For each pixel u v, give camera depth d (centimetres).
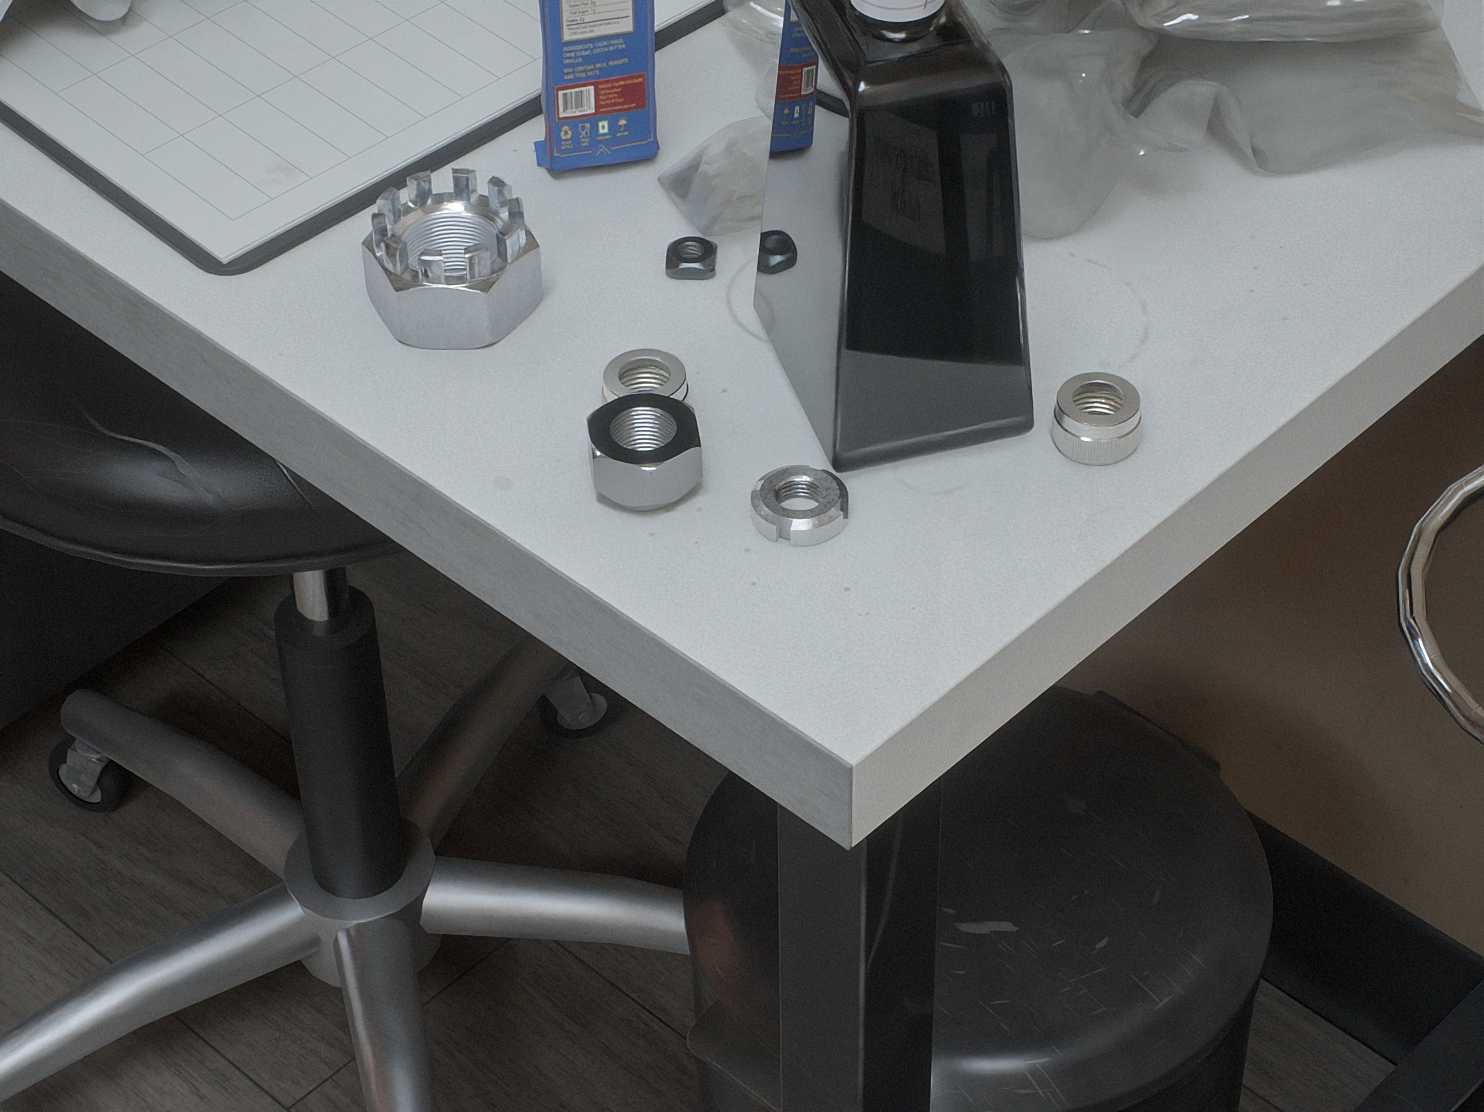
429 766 179.1
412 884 172.5
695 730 89.2
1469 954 170.5
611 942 173.7
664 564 90.3
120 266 100.3
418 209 98.3
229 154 103.7
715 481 92.7
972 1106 131.5
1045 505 91.8
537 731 197.2
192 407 133.4
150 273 100.0
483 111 105.1
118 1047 180.1
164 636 203.6
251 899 172.7
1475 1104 152.3
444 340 96.9
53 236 101.5
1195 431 94.0
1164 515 91.4
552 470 93.2
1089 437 92.3
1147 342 96.9
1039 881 136.3
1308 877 176.5
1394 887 172.3
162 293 99.3
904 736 86.0
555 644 92.2
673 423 91.7
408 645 202.7
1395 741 166.2
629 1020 181.0
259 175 102.8
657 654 88.5
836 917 97.2
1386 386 98.4
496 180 97.6
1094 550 90.4
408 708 198.7
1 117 105.6
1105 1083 132.1
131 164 103.3
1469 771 163.4
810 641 88.0
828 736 85.4
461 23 108.8
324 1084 178.1
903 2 85.5
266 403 97.1
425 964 175.6
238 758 195.9
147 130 104.7
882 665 87.3
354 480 95.7
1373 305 98.1
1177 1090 135.2
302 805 169.1
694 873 140.5
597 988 182.7
